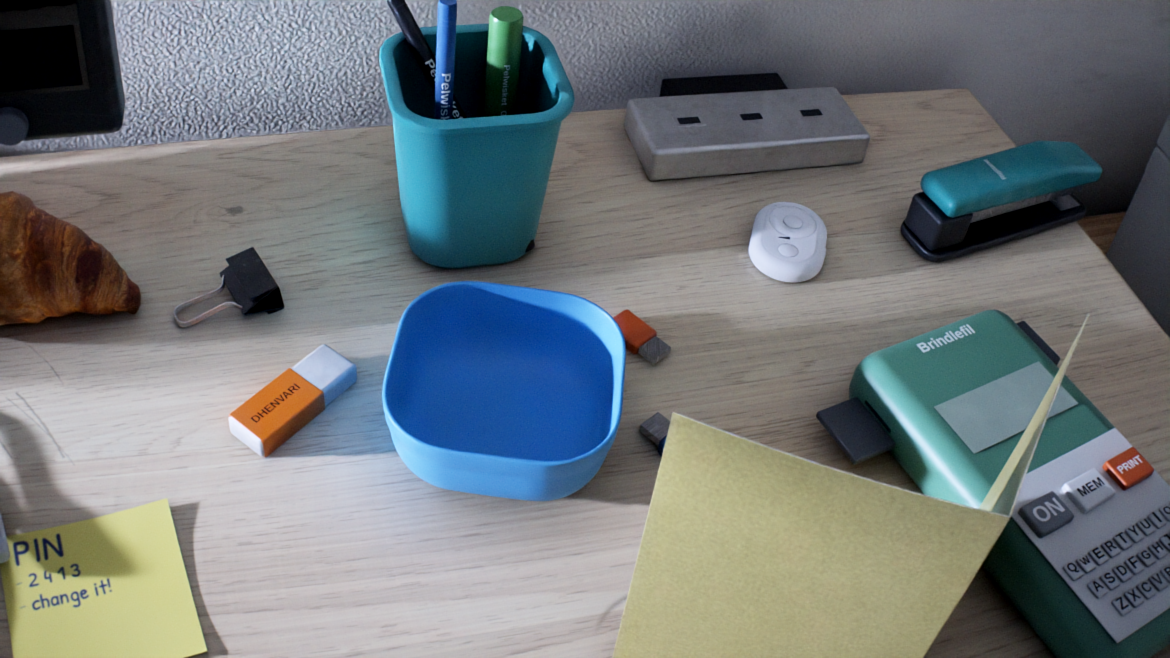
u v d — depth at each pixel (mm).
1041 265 648
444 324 532
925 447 497
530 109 605
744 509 353
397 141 572
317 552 456
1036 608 444
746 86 727
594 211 644
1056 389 363
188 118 673
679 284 605
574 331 533
